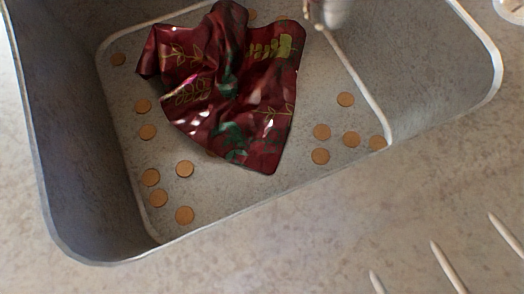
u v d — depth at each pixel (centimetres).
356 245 20.5
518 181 21.7
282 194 21.4
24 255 20.3
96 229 26.4
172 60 39.6
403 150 22.1
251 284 19.7
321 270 20.0
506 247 20.3
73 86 34.6
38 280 19.7
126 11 45.1
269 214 20.8
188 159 40.2
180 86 38.6
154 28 38.7
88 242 23.7
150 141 41.3
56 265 20.0
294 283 19.8
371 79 41.0
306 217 20.6
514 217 20.9
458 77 28.5
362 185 21.3
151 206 38.2
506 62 24.4
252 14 48.0
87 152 31.1
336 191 21.2
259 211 20.9
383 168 21.7
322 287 19.7
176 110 39.7
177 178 39.4
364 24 38.4
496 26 25.6
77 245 22.0
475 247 20.3
